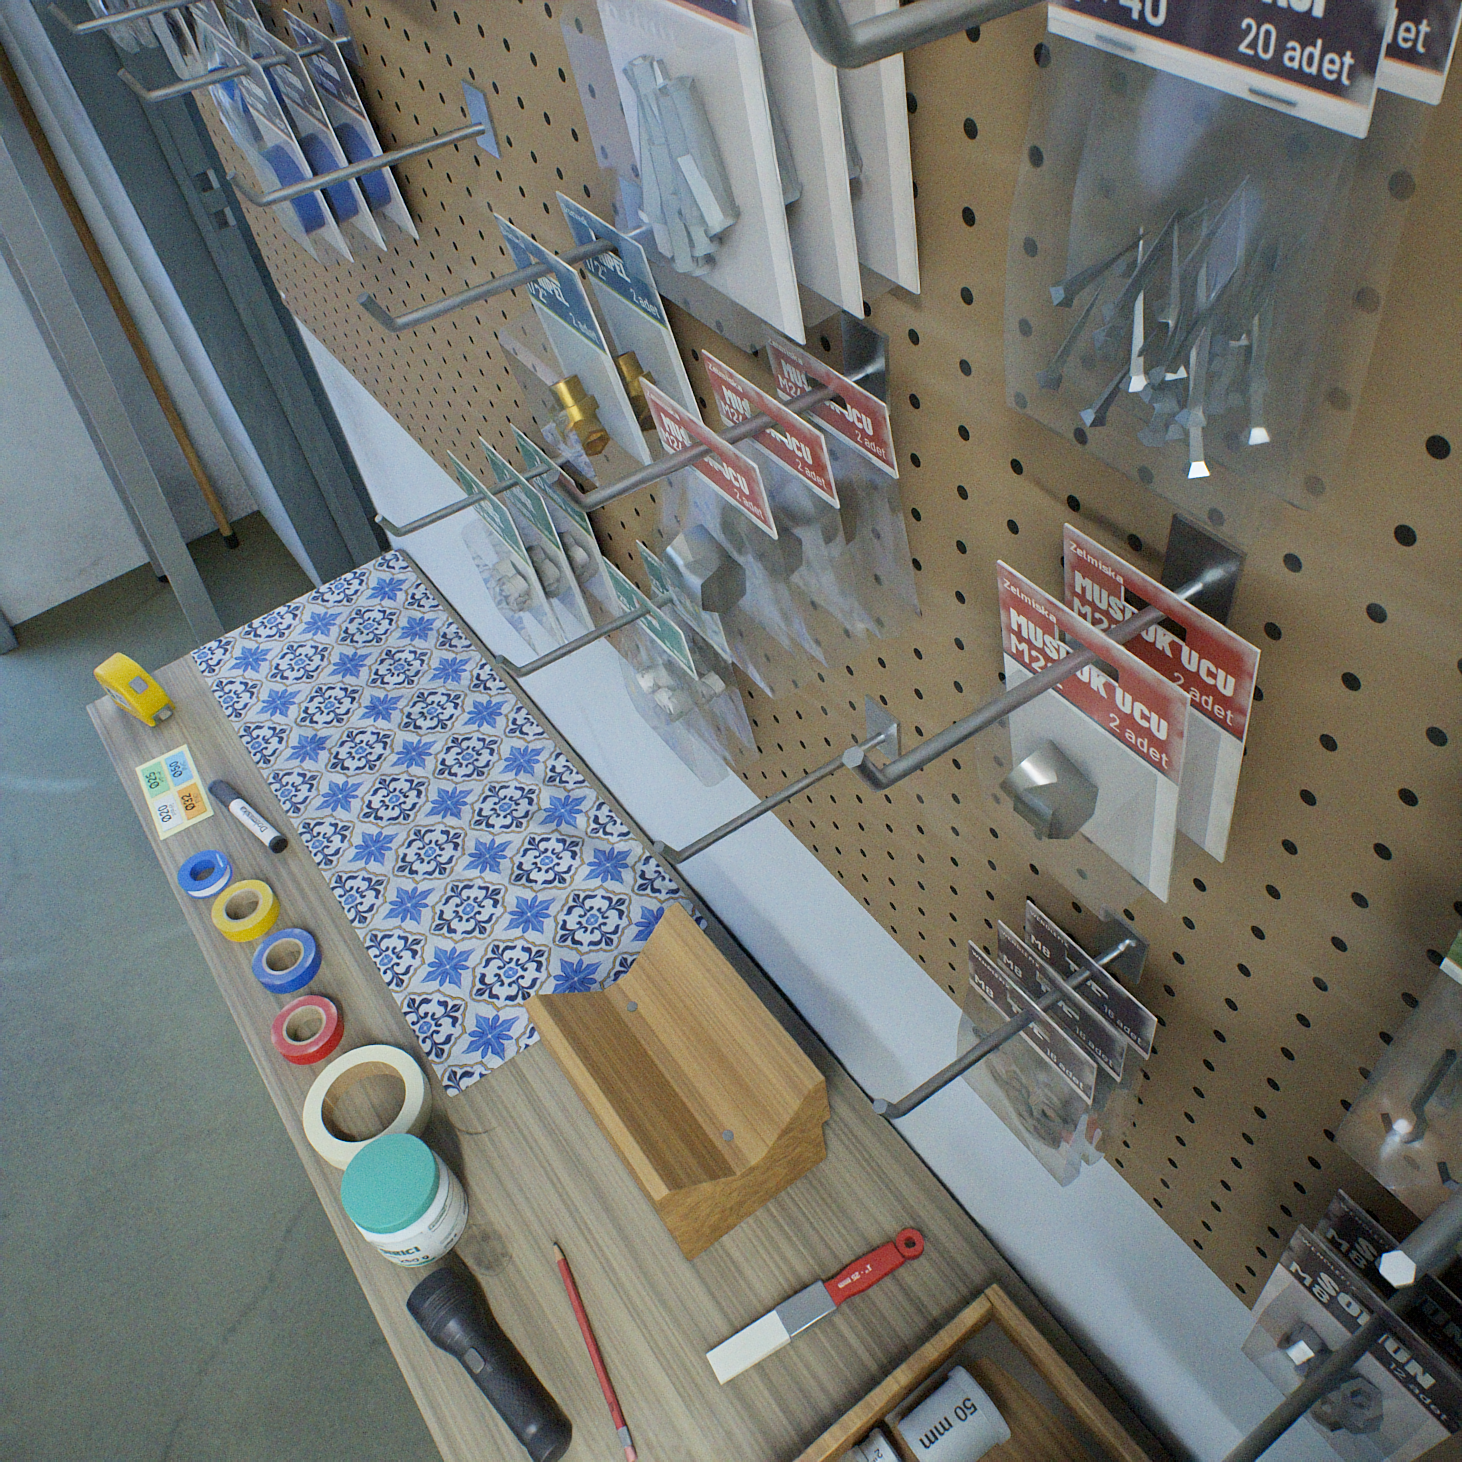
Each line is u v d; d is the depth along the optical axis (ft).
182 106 6.983
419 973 3.958
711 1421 3.037
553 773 4.438
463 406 3.088
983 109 1.107
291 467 8.645
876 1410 2.871
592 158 1.798
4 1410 6.097
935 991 2.639
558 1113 3.602
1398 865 1.161
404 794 4.453
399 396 3.621
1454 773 1.048
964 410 1.361
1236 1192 1.781
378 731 4.671
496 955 3.968
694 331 1.811
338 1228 3.456
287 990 3.962
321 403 9.032
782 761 2.461
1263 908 1.373
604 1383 3.098
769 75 1.134
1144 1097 1.873
